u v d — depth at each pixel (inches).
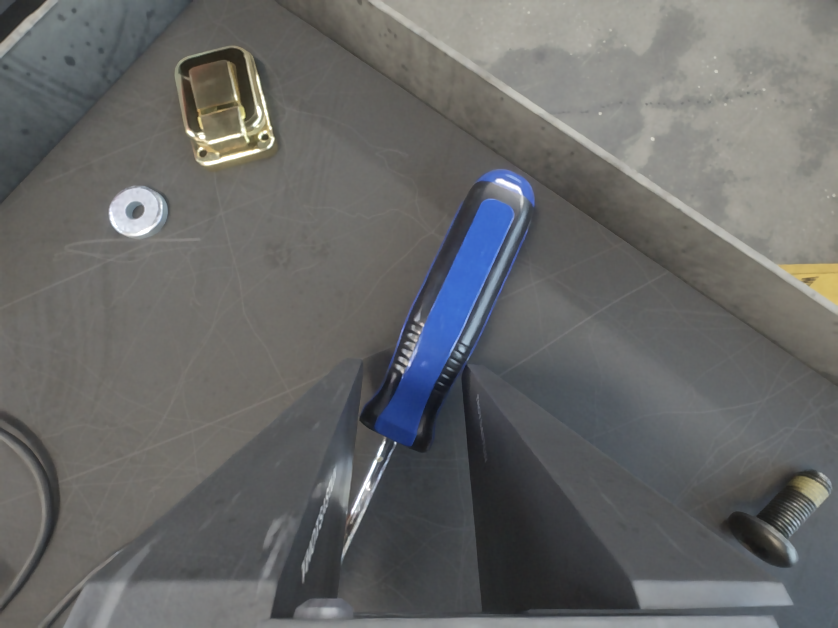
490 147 6.26
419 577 5.36
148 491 5.51
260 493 1.98
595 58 44.46
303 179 6.16
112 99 6.35
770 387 5.71
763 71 44.22
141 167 6.19
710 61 44.40
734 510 5.47
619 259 5.97
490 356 5.77
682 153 42.86
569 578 2.07
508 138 5.78
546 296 5.89
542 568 2.42
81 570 5.37
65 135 6.26
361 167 6.18
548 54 44.54
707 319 5.84
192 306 5.88
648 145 42.99
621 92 43.87
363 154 6.21
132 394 5.70
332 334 5.82
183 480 5.53
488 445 3.85
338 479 3.19
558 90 43.91
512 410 3.51
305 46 6.48
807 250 41.33
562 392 5.70
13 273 5.95
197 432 5.62
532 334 5.82
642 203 5.14
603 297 5.89
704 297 5.89
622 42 44.74
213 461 5.57
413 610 5.30
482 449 4.08
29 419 5.65
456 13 45.27
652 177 42.47
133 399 5.69
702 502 5.49
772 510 5.14
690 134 43.17
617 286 5.91
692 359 5.76
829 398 5.68
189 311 5.87
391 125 6.28
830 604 5.31
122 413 5.66
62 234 6.04
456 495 5.50
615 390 5.70
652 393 5.69
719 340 5.80
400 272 5.95
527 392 5.70
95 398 5.69
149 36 6.43
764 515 5.12
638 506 2.11
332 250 6.00
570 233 6.03
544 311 5.86
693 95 43.82
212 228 6.05
